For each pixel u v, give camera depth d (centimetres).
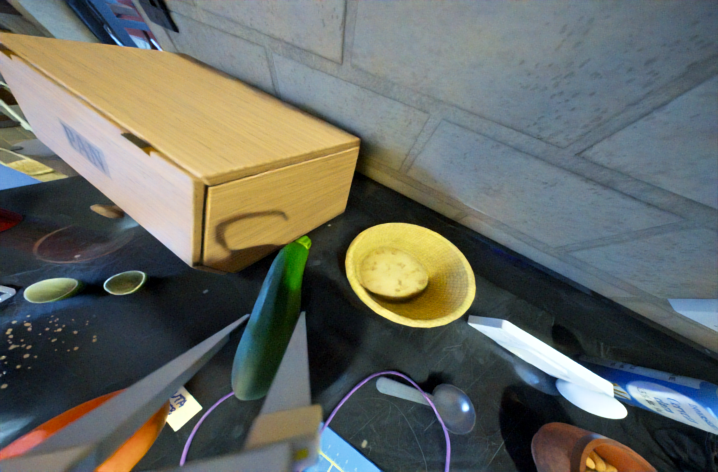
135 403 6.3
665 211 14.2
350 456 15.4
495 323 22.0
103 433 5.3
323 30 16.8
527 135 15.1
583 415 21.7
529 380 22.9
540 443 17.2
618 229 16.8
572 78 11.6
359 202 34.6
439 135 18.6
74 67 14.9
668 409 17.5
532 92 13.0
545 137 14.5
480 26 11.9
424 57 14.5
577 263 22.1
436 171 22.1
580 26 10.1
